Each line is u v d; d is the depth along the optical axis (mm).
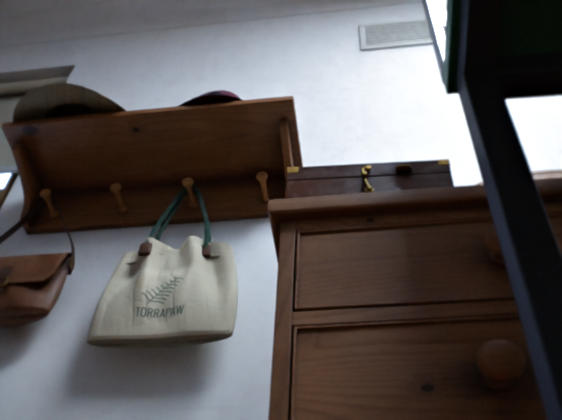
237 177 1772
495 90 696
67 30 2609
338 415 687
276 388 718
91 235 1723
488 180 617
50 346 1470
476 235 846
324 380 720
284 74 2182
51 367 1427
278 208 906
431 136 1841
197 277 1450
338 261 844
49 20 2620
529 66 723
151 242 1547
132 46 2469
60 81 2413
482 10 677
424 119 1903
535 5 706
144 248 1523
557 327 473
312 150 1864
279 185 1740
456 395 686
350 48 2250
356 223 887
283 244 876
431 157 1775
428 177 971
